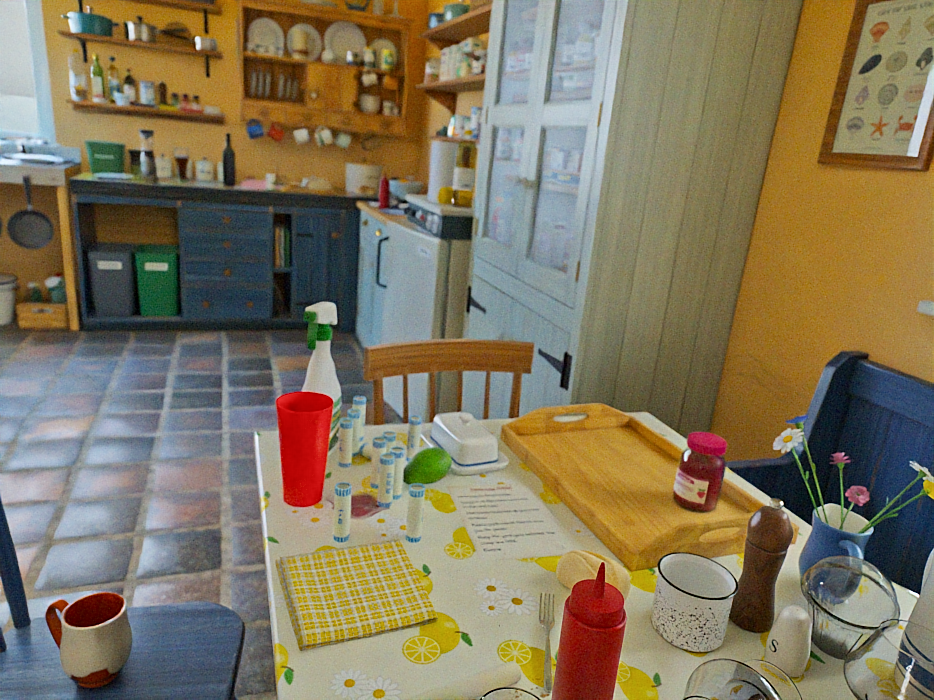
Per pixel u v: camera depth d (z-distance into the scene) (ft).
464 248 8.592
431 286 8.689
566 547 3.270
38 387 10.880
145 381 11.484
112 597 3.645
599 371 6.079
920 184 4.692
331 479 3.707
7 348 12.436
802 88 5.610
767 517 2.706
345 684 2.363
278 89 14.993
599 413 4.593
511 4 7.265
